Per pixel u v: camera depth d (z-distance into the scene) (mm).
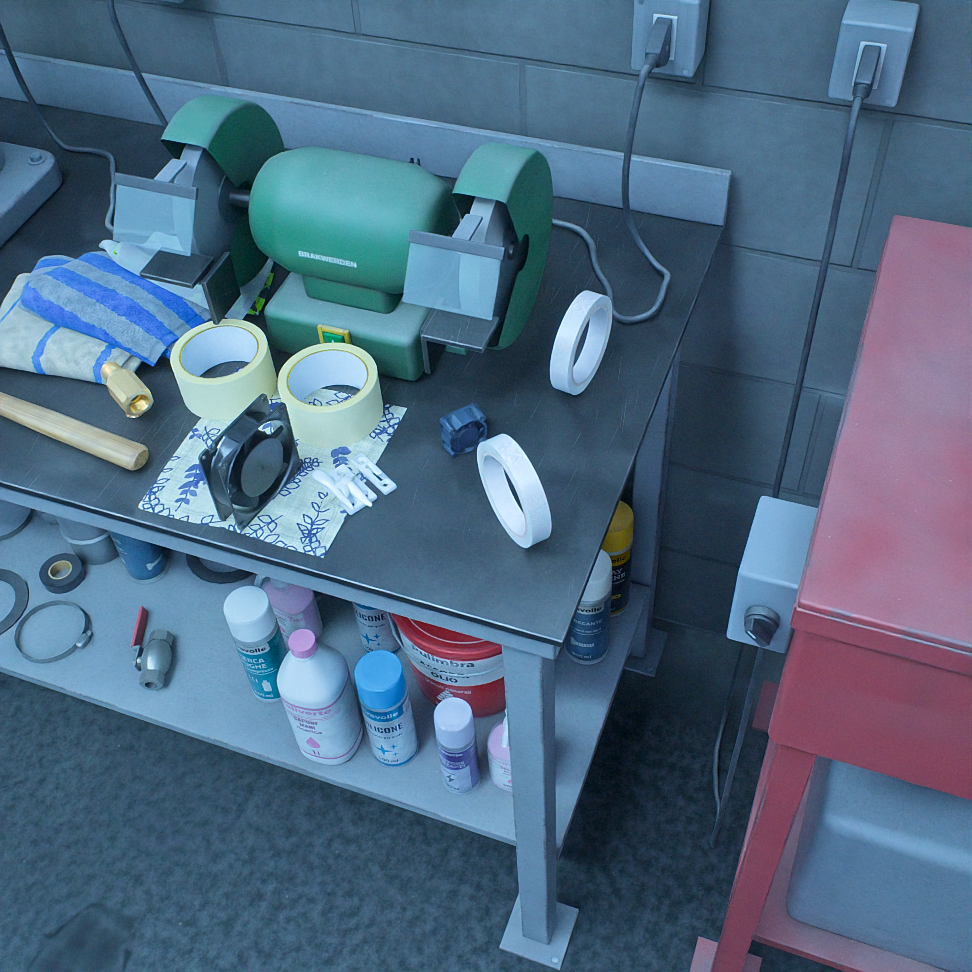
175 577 1843
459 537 1064
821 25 1154
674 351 1206
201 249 1166
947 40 1121
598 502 1082
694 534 1804
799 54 1184
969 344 1059
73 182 1460
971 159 1200
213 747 1892
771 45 1187
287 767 1631
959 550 912
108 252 1257
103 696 1709
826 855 1351
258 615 1540
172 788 1849
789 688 987
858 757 1026
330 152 1131
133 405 1163
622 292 1270
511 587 1025
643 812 1781
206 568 1847
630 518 1612
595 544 1050
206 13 1410
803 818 1586
